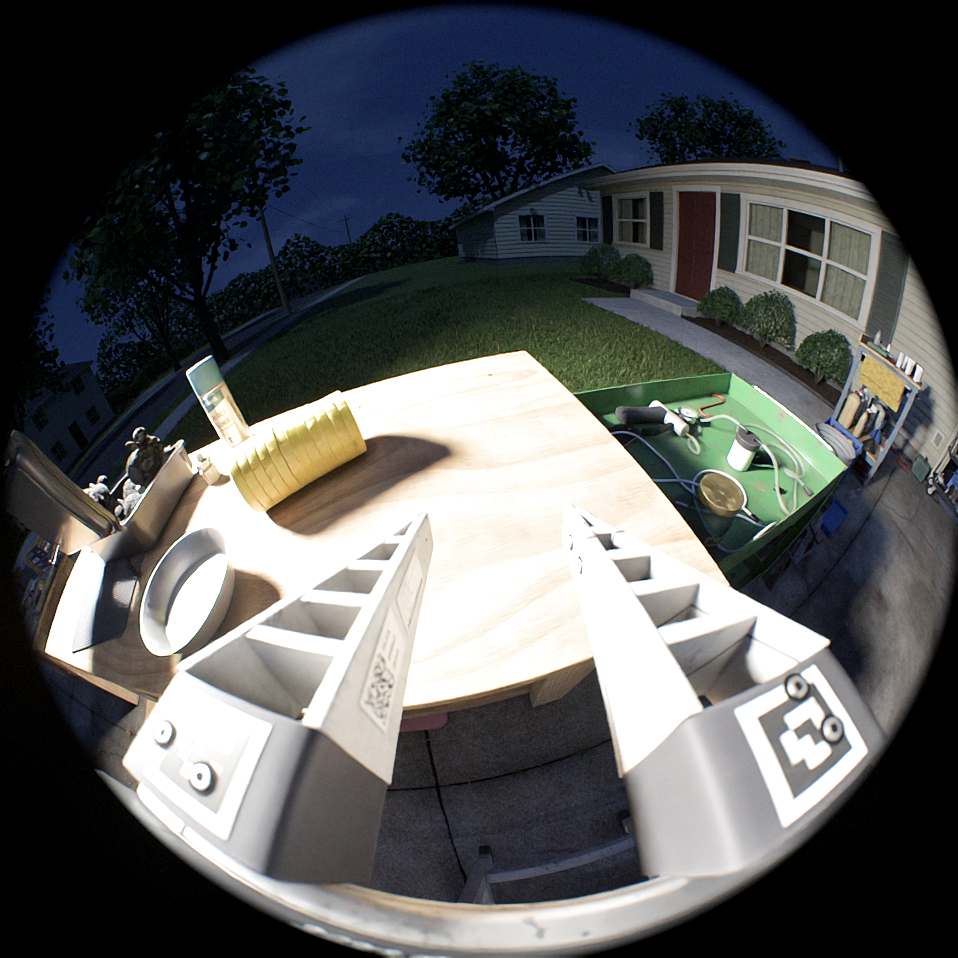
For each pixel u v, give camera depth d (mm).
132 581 222
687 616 52
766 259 2250
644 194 3521
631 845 269
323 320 6064
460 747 653
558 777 556
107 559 239
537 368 472
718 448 566
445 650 184
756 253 2342
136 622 181
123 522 212
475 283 6295
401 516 275
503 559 232
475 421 374
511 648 181
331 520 280
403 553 70
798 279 3200
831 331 1514
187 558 227
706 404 700
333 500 300
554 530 245
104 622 165
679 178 2499
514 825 458
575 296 4406
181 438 2579
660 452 577
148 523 255
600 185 4081
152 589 180
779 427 572
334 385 2601
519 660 174
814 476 456
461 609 205
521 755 621
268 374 3365
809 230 2194
